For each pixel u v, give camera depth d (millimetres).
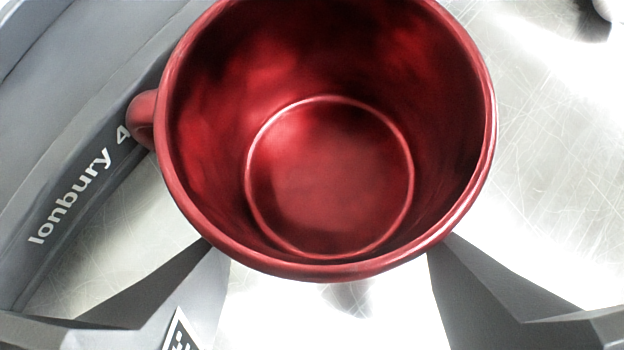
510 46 197
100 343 57
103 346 58
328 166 178
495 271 89
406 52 136
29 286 159
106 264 172
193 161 115
